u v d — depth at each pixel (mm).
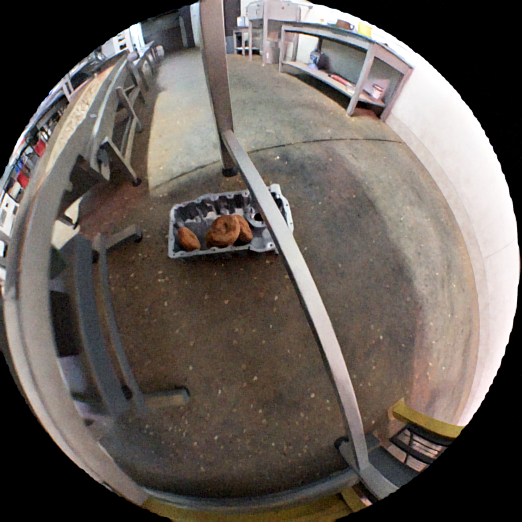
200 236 677
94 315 409
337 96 1100
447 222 733
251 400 524
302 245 672
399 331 573
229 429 485
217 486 353
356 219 705
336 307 611
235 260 657
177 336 585
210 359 566
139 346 568
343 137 870
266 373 553
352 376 537
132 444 407
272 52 1225
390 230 695
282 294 625
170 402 450
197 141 840
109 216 723
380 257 660
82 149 351
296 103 984
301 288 371
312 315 357
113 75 395
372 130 937
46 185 181
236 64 1438
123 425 444
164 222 702
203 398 523
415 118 658
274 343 582
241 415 505
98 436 119
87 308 386
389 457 212
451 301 589
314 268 649
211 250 549
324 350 337
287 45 1140
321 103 1010
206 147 821
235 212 697
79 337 319
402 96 604
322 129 883
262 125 876
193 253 547
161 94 1156
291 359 565
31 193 261
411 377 503
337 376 319
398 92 593
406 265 650
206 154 805
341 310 607
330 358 331
